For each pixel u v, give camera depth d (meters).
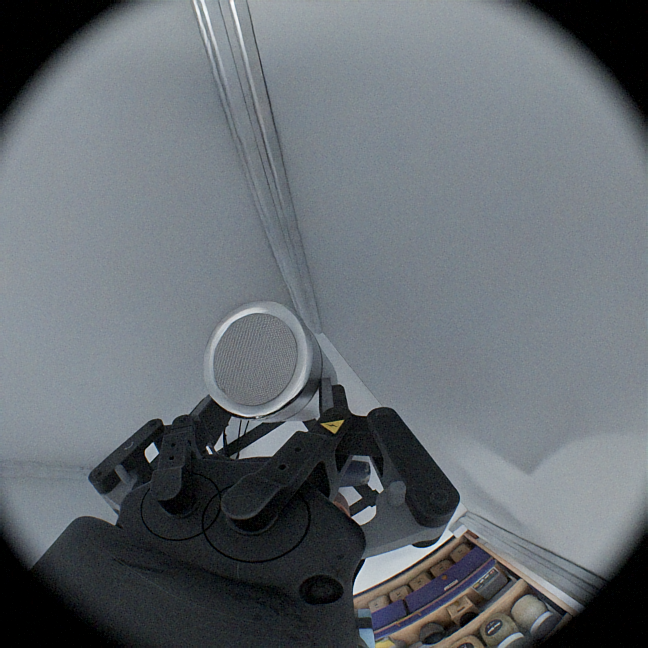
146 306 0.214
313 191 0.165
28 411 0.103
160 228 0.165
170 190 0.145
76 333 0.149
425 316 0.144
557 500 0.063
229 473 0.062
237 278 0.286
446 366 0.153
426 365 0.181
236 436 0.428
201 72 0.070
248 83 0.089
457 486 0.284
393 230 0.120
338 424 0.086
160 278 0.205
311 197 0.175
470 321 0.107
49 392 0.136
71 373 0.163
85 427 0.229
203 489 0.053
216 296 0.284
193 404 0.450
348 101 0.071
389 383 0.304
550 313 0.056
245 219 0.226
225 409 0.113
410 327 0.171
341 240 0.182
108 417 0.269
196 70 0.066
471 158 0.052
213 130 0.125
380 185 0.103
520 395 0.090
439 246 0.097
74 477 0.225
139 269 0.177
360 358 0.362
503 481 0.137
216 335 0.132
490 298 0.085
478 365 0.117
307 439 0.072
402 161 0.080
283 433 0.427
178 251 0.199
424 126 0.056
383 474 0.071
